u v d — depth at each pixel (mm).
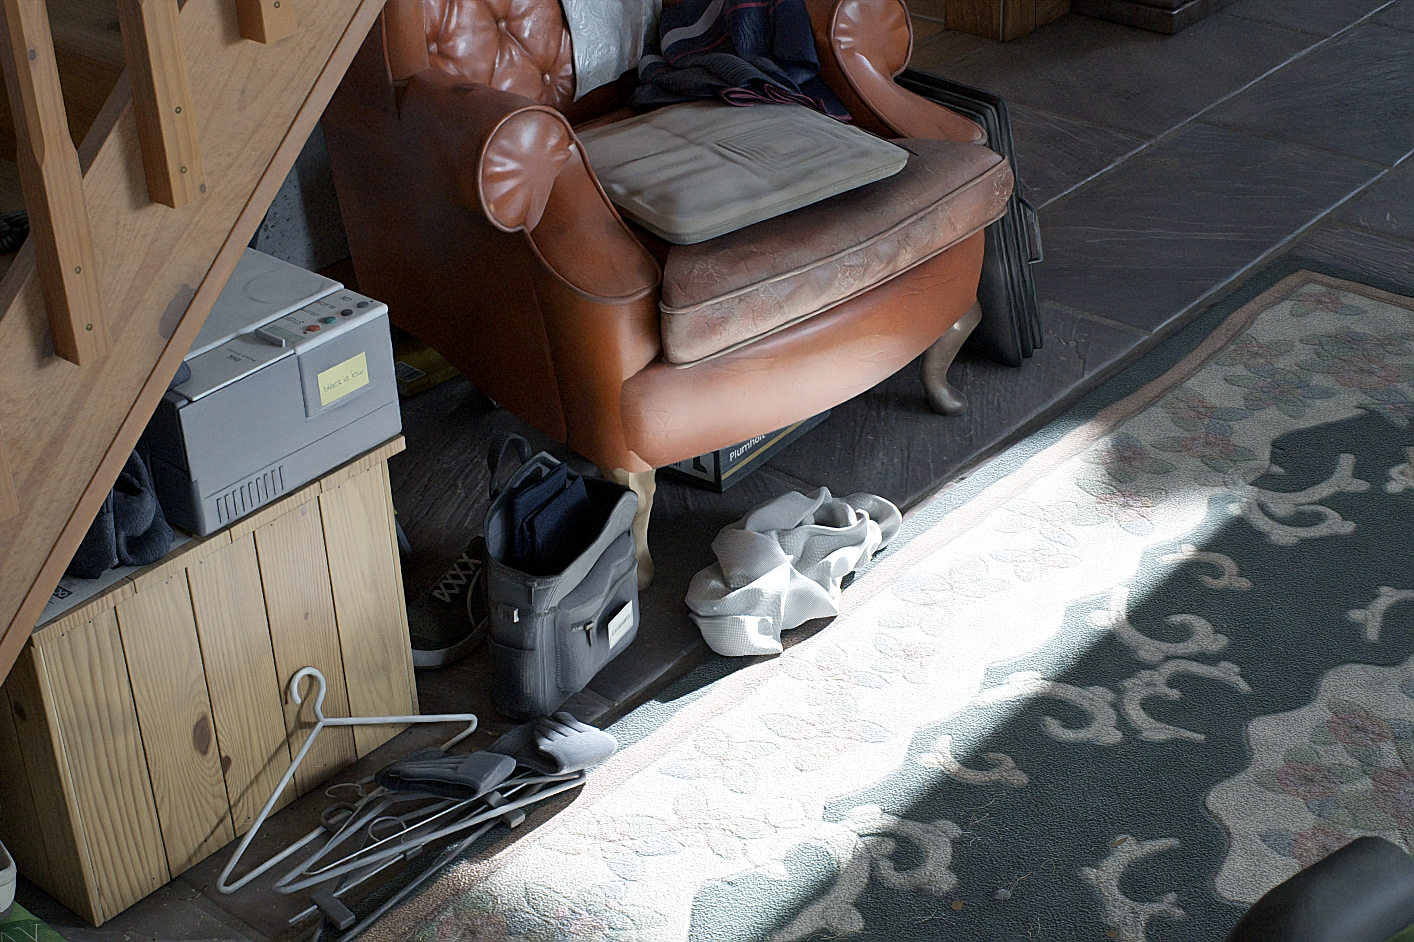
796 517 3120
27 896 2631
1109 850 2609
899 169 3105
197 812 2639
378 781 2704
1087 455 3377
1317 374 3564
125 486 2439
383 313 2600
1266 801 2672
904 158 3100
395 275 3372
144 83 2164
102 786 2515
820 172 3049
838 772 2753
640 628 3054
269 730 2689
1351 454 3350
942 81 3437
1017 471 3346
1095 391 3547
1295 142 4404
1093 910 2523
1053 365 3649
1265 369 3585
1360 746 2754
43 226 2127
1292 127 4460
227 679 2611
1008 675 2910
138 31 2135
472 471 3432
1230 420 3450
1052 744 2783
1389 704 2824
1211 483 3295
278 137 2343
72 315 2164
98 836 2533
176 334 2316
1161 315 3788
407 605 3077
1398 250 3969
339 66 2370
